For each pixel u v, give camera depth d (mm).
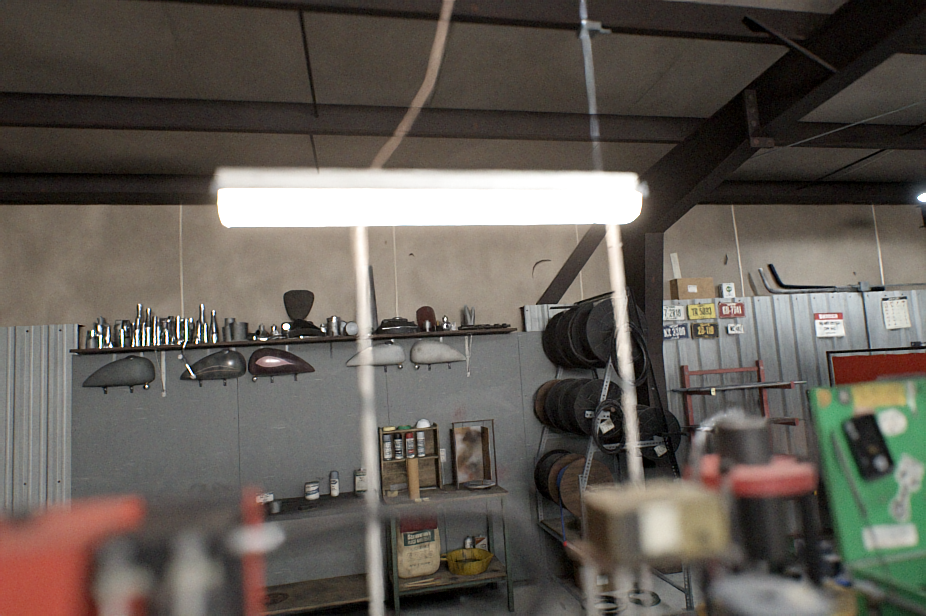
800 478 1477
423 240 5395
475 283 5455
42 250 4708
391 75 3684
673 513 1084
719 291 6012
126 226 4868
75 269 4740
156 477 4519
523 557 5059
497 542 5025
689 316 5702
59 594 730
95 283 4760
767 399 5797
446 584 4335
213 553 799
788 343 5949
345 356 4930
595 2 3152
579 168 5361
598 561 1099
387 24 3219
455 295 5405
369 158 4777
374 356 4832
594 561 1101
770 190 6099
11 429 4399
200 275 4945
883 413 2040
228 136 4265
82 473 4414
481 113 4234
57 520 861
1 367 4432
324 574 4699
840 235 6414
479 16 2927
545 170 5329
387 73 3658
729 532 1345
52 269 4706
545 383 5135
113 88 3604
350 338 4720
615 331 4214
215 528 804
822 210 6409
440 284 5385
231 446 4659
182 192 4647
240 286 5003
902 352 6240
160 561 784
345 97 3912
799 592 1134
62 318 4686
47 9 2900
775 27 3393
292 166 4830
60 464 4441
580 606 4439
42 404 4461
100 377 4399
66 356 4534
